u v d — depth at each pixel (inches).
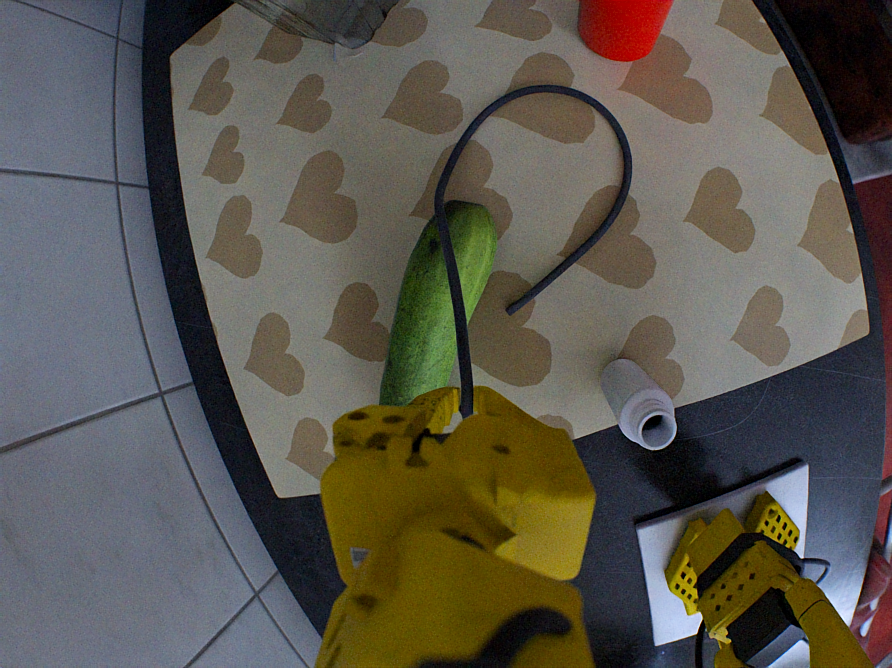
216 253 11.48
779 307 8.41
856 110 11.55
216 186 11.16
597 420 9.86
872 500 8.19
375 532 3.52
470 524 3.36
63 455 6.94
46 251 7.46
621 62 8.29
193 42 10.66
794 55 6.99
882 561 8.57
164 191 11.75
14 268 6.32
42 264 7.30
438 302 8.41
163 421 10.78
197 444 11.89
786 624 4.33
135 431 9.60
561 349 9.79
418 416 4.44
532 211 9.44
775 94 7.43
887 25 6.56
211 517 11.31
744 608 5.43
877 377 7.82
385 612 2.24
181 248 11.85
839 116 13.08
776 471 8.99
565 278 9.53
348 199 10.32
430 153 9.70
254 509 12.82
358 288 10.63
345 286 10.70
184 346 12.40
